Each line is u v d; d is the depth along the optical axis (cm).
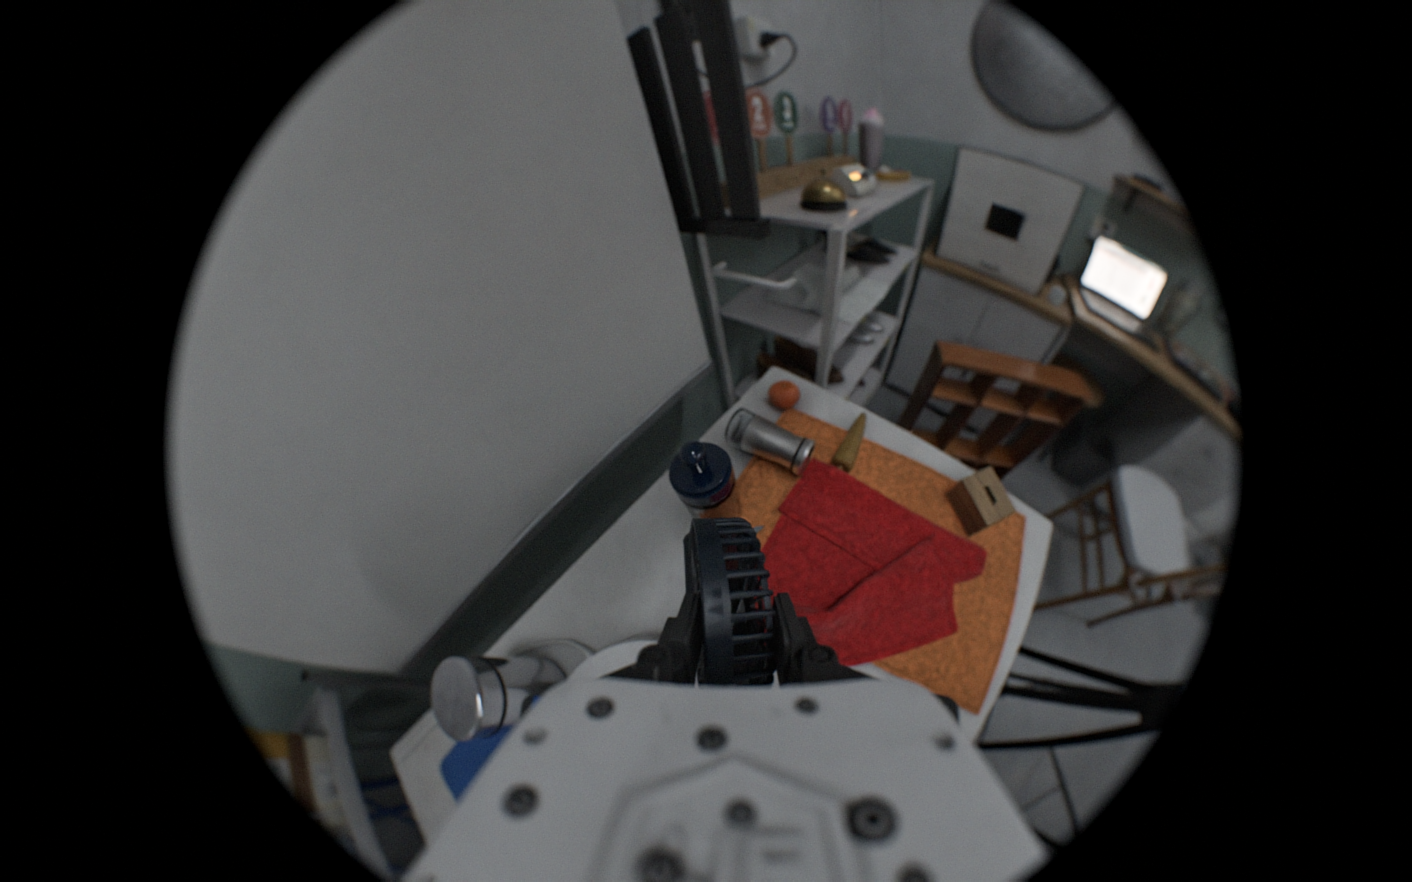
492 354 32.8
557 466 50.6
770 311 63.5
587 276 37.0
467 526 40.8
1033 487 89.0
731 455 45.0
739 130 26.0
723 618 10.6
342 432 20.9
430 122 12.8
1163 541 26.3
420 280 21.7
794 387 45.3
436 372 28.1
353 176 10.7
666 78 29.3
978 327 79.6
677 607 33.9
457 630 56.2
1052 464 89.7
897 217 103.7
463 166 18.1
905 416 95.3
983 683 19.7
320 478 19.8
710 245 59.1
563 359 41.4
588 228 32.9
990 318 73.8
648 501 43.3
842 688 5.1
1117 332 39.7
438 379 28.6
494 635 67.9
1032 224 45.1
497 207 23.5
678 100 26.0
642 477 85.9
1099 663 41.2
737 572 11.9
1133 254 30.9
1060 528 75.5
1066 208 33.9
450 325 26.9
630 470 80.2
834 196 35.5
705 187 36.6
